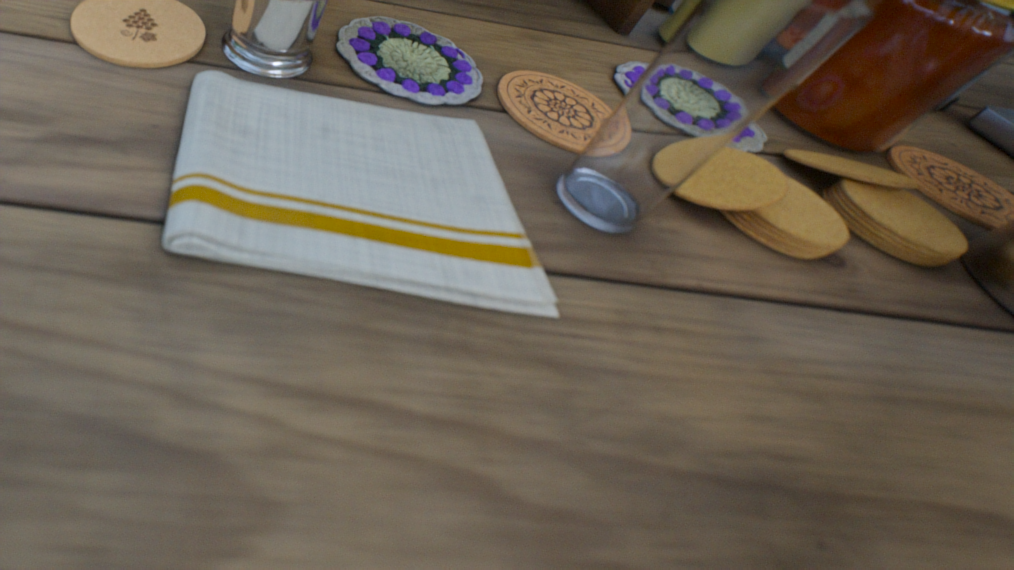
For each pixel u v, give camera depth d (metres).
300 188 0.315
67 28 0.401
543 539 0.208
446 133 0.378
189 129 0.331
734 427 0.258
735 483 0.238
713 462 0.244
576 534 0.212
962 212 0.431
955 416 0.287
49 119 0.328
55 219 0.276
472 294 0.286
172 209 0.282
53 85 0.351
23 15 0.403
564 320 0.287
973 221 0.429
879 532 0.234
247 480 0.205
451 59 0.461
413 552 0.198
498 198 0.336
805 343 0.305
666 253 0.339
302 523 0.198
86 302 0.246
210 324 0.249
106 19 0.410
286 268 0.277
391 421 0.231
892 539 0.233
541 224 0.338
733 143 0.442
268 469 0.209
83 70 0.368
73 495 0.192
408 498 0.210
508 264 0.299
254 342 0.246
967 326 0.345
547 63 0.497
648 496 0.228
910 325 0.331
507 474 0.224
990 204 0.446
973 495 0.255
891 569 0.224
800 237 0.347
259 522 0.196
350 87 0.415
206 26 0.438
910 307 0.343
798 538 0.226
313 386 0.236
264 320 0.255
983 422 0.287
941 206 0.438
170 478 0.201
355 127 0.366
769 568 0.215
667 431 0.251
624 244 0.338
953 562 0.230
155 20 0.421
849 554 0.225
